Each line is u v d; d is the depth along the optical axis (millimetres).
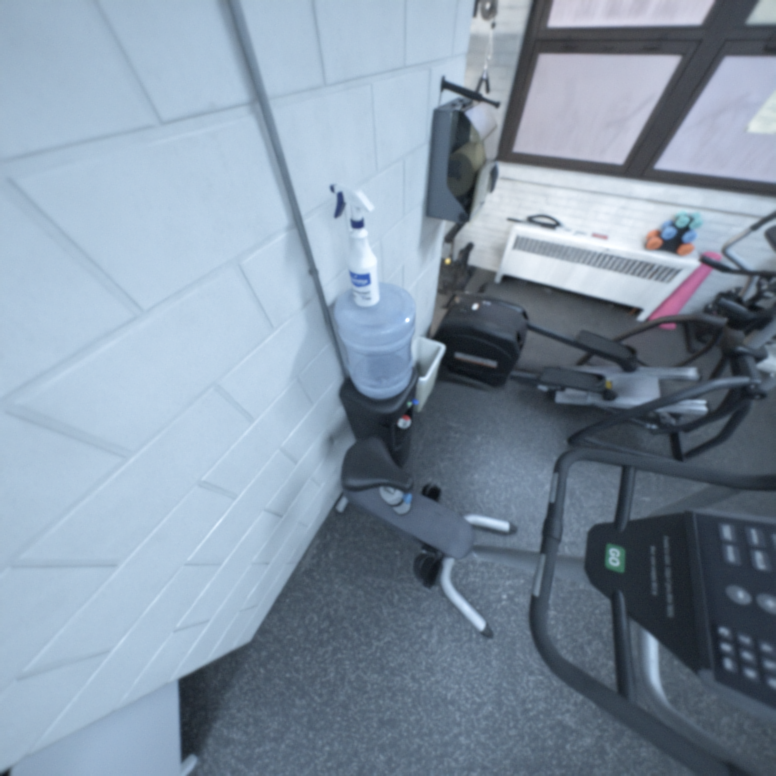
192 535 735
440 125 1026
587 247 2545
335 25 547
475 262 3419
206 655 1046
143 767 960
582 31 1879
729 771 337
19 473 384
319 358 960
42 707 545
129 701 762
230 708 1251
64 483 436
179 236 447
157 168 391
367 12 601
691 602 444
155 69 353
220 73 414
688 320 1660
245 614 1217
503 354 1902
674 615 446
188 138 409
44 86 288
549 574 535
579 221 2616
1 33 258
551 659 459
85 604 546
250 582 1142
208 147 436
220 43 401
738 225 2154
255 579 1172
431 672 1311
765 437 2008
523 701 1251
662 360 2469
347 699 1263
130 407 479
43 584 463
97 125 329
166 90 370
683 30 1707
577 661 1326
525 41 2023
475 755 1161
